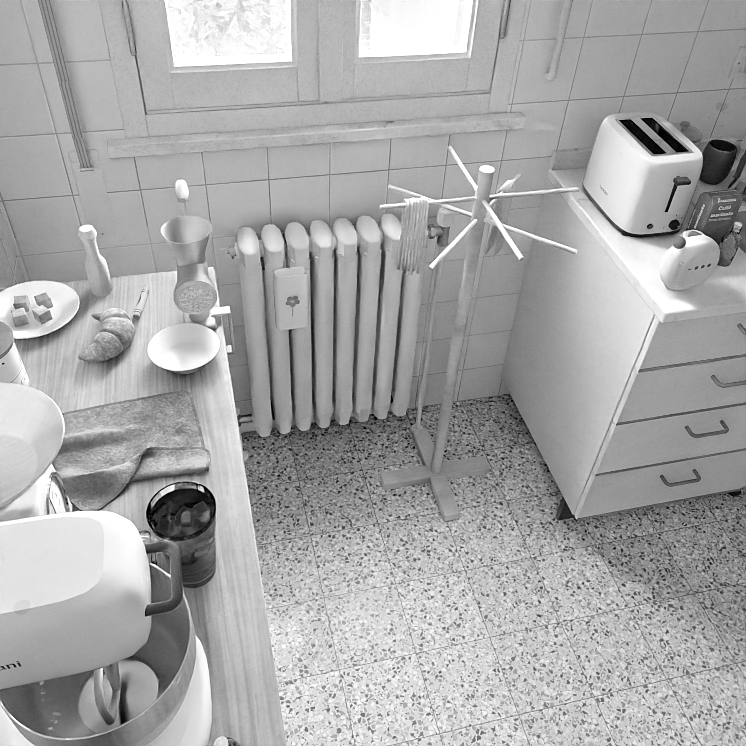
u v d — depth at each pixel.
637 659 1.913
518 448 2.404
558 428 2.119
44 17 1.422
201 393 1.306
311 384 2.117
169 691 0.755
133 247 1.838
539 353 2.176
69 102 1.539
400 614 1.972
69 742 0.715
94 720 0.862
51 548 0.679
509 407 2.533
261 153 1.746
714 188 1.919
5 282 1.646
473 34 1.669
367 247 1.822
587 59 1.776
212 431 1.245
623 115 1.768
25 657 0.659
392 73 1.686
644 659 1.913
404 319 2.021
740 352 1.724
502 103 1.803
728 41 1.833
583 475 2.007
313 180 1.827
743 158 1.762
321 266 1.826
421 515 2.200
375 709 1.793
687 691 1.859
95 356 1.330
